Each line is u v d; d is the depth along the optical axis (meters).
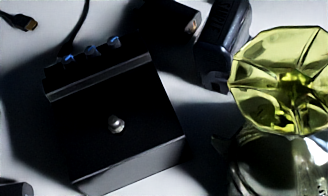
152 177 0.386
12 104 0.458
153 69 0.375
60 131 0.360
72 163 0.342
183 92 0.426
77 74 0.375
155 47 0.462
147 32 0.475
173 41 0.462
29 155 0.422
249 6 0.369
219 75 0.387
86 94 0.374
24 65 0.484
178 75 0.438
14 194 0.373
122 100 0.364
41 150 0.422
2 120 0.450
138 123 0.350
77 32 0.491
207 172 0.379
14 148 0.429
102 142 0.347
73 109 0.369
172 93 0.428
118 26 0.487
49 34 0.501
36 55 0.488
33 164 0.415
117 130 0.348
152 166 0.365
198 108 0.414
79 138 0.353
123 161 0.335
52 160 0.414
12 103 0.459
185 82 0.432
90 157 0.342
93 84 0.378
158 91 0.362
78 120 0.362
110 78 0.378
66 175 0.403
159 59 0.453
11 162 0.421
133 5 0.500
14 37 0.510
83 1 0.519
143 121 0.350
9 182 0.410
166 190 0.377
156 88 0.364
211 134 0.397
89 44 0.482
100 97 0.370
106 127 0.353
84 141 0.350
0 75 0.483
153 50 0.460
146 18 0.457
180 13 0.446
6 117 0.451
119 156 0.338
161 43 0.463
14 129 0.441
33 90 0.463
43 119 0.441
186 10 0.447
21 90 0.466
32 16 0.523
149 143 0.339
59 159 0.413
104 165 0.336
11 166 0.419
